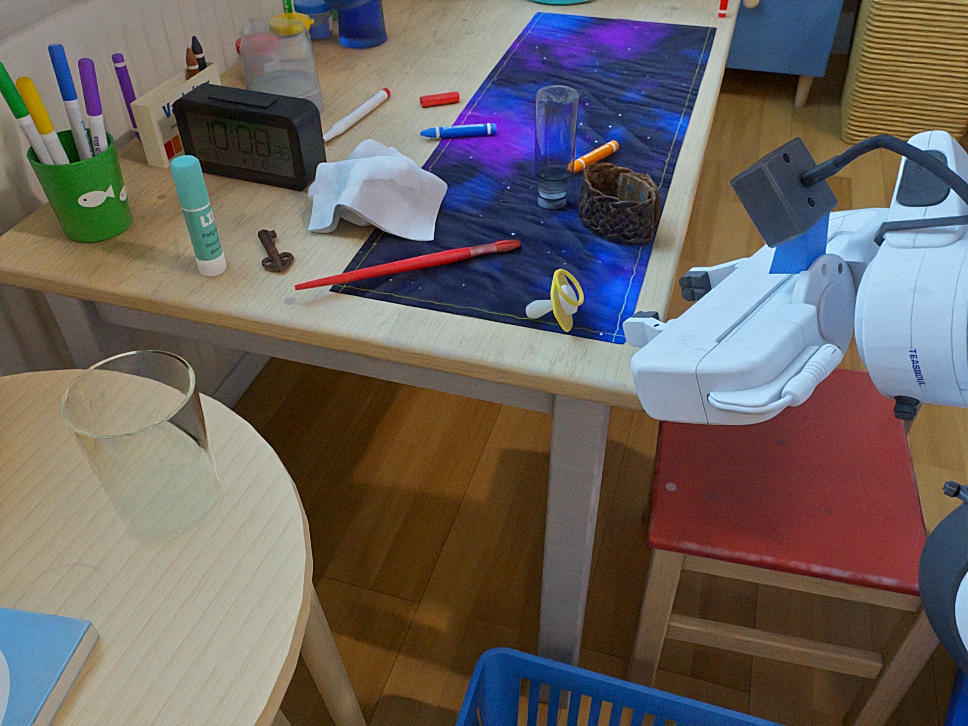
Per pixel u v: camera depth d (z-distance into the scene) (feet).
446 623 3.301
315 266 2.192
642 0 3.728
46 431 1.840
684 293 1.796
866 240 1.497
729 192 5.792
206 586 1.533
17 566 1.573
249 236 2.307
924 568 1.101
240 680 1.394
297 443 4.051
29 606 1.507
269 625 1.470
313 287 2.062
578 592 2.536
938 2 5.454
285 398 4.292
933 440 4.002
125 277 2.167
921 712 3.002
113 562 1.576
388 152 2.449
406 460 3.957
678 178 2.514
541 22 3.529
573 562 2.447
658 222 2.323
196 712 1.353
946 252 1.239
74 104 2.207
